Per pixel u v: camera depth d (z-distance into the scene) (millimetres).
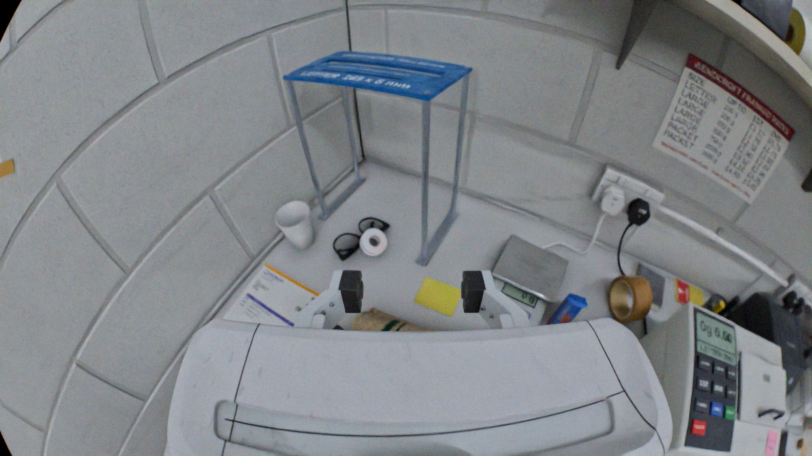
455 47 522
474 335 111
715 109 330
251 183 535
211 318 527
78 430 145
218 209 479
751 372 243
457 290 591
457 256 648
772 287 425
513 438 79
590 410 84
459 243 671
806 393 214
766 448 148
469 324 545
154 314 376
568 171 604
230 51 359
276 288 571
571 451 70
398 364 99
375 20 541
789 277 368
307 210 620
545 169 631
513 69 505
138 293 335
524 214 753
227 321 105
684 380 276
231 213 511
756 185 347
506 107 572
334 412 81
